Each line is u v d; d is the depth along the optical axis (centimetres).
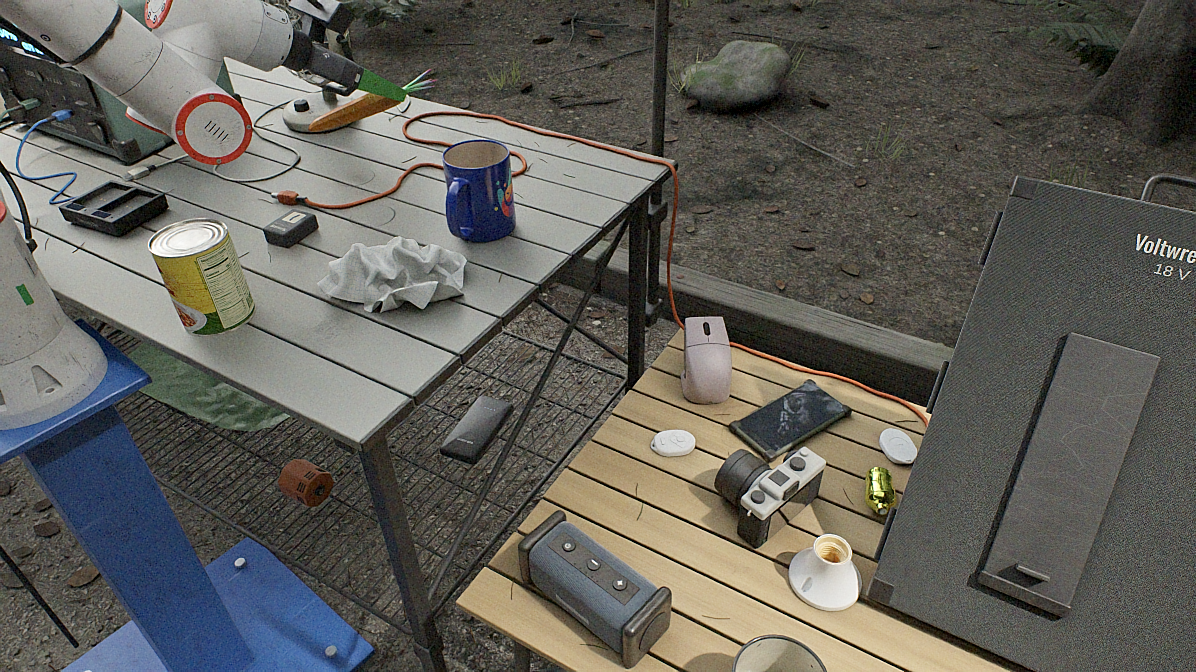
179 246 79.3
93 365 89.4
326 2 98.4
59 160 118.0
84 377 88.0
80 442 92.0
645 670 80.8
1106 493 76.5
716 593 87.6
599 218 101.6
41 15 72.1
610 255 113.1
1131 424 76.2
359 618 137.0
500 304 87.3
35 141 123.6
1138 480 76.1
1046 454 78.8
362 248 86.5
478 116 127.3
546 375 107.4
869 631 83.7
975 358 82.9
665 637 83.6
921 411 109.6
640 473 101.6
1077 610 77.1
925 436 84.2
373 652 131.1
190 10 88.3
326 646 131.6
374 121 127.3
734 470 93.6
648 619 78.0
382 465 79.9
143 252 97.2
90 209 101.1
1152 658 74.3
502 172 93.2
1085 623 76.8
